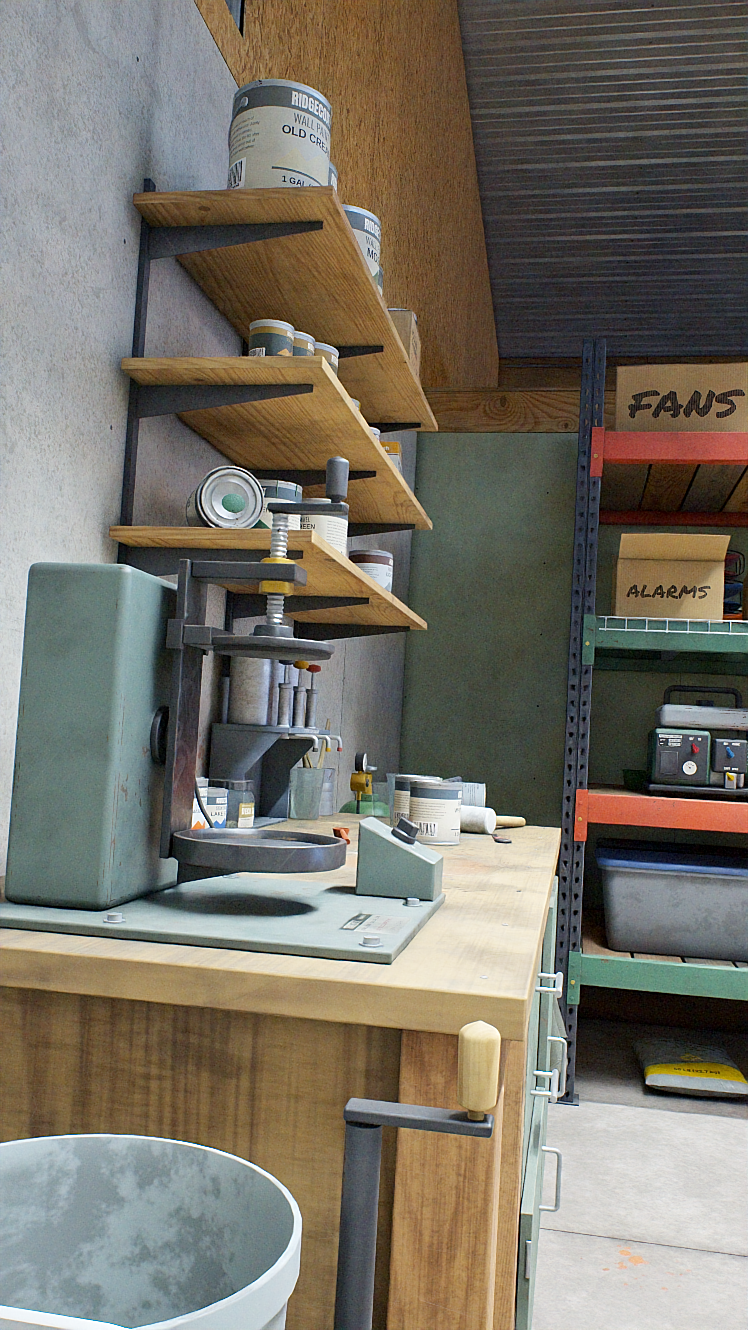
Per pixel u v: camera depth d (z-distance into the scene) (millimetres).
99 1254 865
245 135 1749
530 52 5689
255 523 1732
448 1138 941
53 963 1001
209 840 1280
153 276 1867
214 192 1714
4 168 1387
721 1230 2546
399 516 2758
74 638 1171
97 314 1664
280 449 2162
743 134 6119
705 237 6990
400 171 4105
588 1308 2160
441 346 5406
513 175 6606
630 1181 2805
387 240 3912
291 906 1254
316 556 1779
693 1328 2107
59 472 1566
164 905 1213
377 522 2852
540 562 4637
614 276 7508
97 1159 873
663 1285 2269
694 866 3459
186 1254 855
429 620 4706
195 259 1933
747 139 6146
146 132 1813
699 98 5889
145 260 1804
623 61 5686
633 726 4519
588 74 5782
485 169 6558
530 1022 1639
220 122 2159
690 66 5681
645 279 7481
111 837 1154
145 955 1004
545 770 4571
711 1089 3462
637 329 8119
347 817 2771
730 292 7570
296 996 958
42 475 1518
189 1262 853
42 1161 861
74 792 1158
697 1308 2183
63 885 1153
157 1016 1032
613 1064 3831
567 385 8561
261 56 2398
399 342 2305
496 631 4650
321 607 2294
